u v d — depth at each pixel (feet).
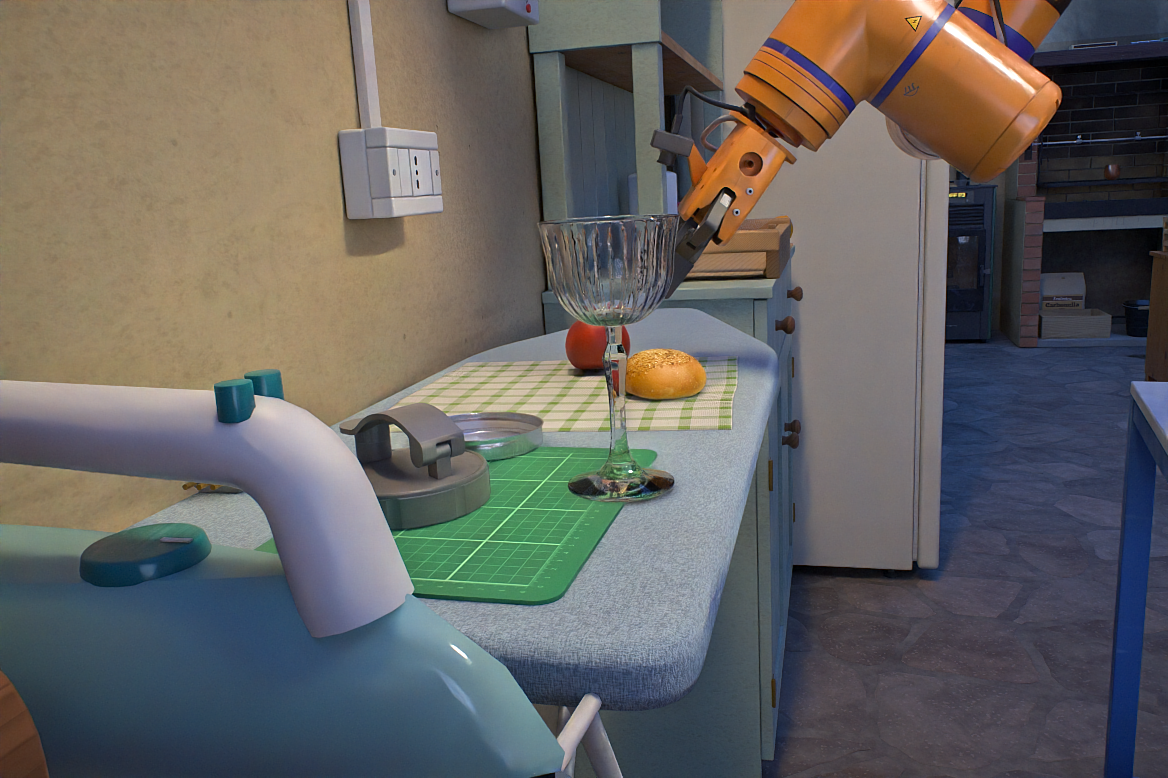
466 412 2.545
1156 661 6.495
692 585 1.379
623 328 2.968
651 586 1.380
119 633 0.981
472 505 1.719
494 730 0.981
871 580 8.020
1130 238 18.694
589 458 2.026
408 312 3.358
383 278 3.170
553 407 2.548
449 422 1.736
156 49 2.102
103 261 1.953
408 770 0.970
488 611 1.327
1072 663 6.515
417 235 3.431
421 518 1.654
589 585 1.395
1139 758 5.457
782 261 5.127
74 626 0.986
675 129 2.801
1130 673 4.035
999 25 2.716
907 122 2.677
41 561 1.091
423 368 3.484
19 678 0.980
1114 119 18.308
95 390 1.026
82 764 0.974
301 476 0.947
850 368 7.631
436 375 3.106
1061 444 11.592
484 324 4.092
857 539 7.930
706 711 5.169
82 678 0.974
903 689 6.302
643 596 1.348
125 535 1.093
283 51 2.589
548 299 4.840
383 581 0.976
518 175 4.536
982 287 18.117
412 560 1.509
